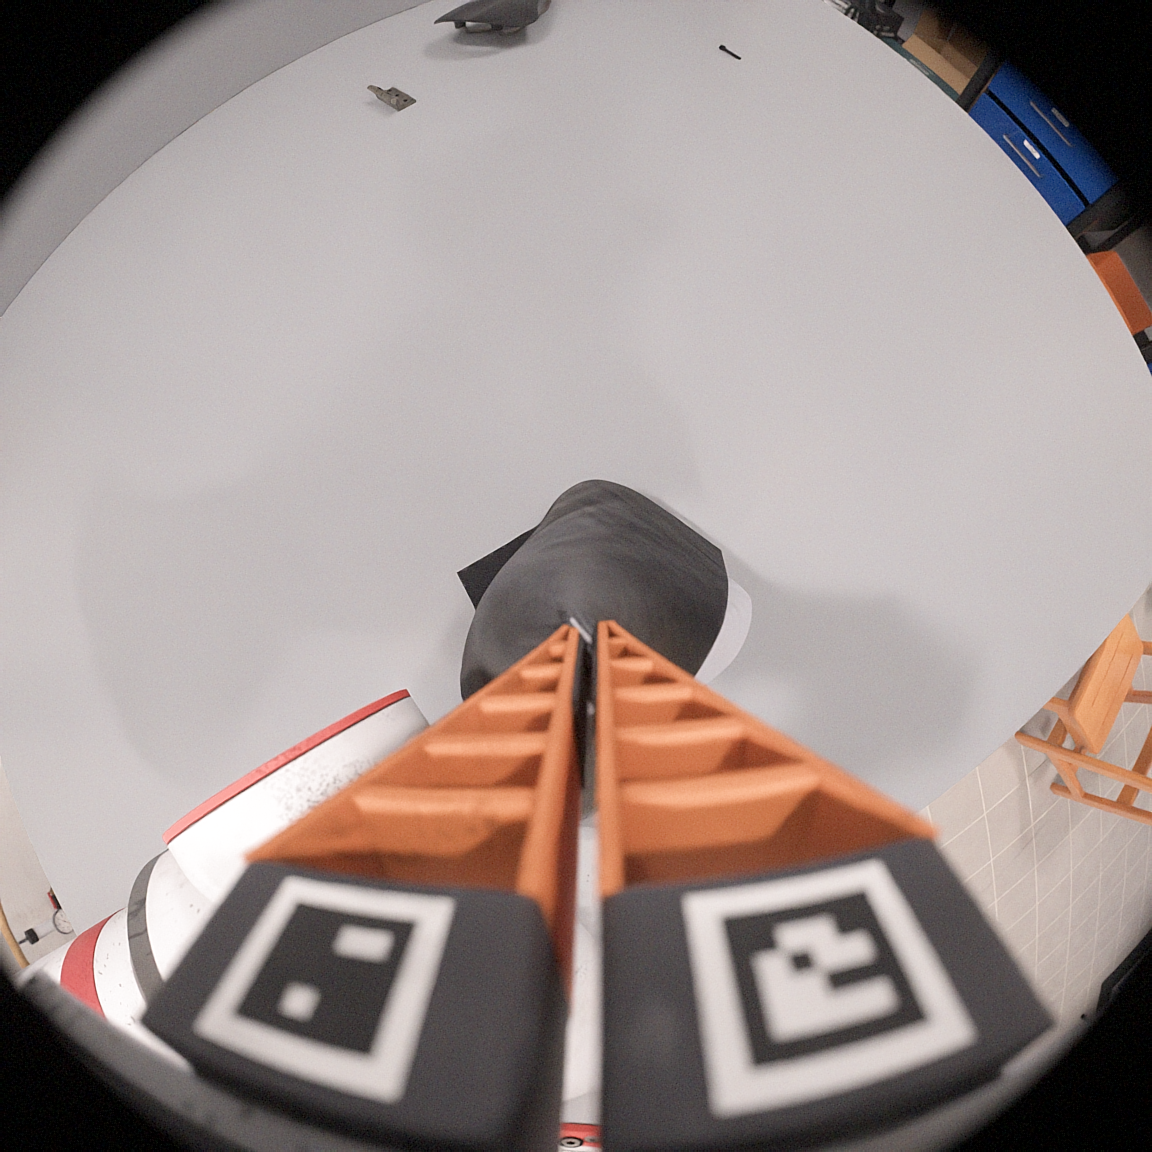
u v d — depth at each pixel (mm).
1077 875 951
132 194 387
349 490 336
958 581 309
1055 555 304
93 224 390
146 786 336
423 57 367
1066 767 847
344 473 337
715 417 325
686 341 329
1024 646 302
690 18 353
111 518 351
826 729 311
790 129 336
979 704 303
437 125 355
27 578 359
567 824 60
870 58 339
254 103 381
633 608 140
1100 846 949
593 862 262
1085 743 733
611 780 53
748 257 330
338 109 367
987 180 323
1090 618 298
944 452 315
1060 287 312
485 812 52
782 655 315
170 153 387
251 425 345
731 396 325
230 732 333
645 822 51
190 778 334
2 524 368
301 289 350
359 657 330
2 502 370
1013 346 314
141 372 359
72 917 337
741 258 331
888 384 320
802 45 344
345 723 130
